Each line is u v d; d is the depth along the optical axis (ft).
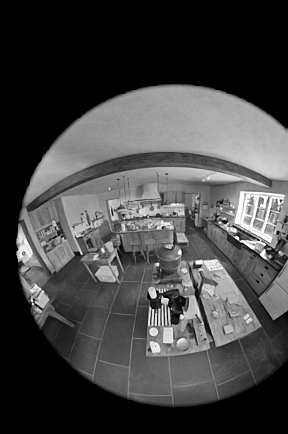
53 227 5.997
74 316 3.315
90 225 11.567
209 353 2.739
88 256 5.529
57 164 1.369
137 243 8.570
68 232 7.938
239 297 3.091
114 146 2.188
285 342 1.721
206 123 1.394
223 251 10.279
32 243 3.240
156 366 2.253
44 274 5.211
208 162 3.872
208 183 12.194
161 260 3.326
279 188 3.883
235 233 9.092
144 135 1.979
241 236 8.669
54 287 4.486
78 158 1.883
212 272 4.536
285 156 1.352
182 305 2.590
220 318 2.482
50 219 5.309
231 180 8.105
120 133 1.567
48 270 5.094
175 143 2.699
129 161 3.446
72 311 3.540
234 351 2.547
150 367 2.178
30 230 2.849
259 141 1.412
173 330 2.120
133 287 6.488
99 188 9.133
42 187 1.923
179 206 16.249
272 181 4.266
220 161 3.833
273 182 4.211
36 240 3.638
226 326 2.155
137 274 7.755
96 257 5.488
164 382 1.602
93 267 8.009
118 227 20.949
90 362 1.525
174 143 2.698
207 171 6.500
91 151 1.896
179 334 2.014
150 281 7.143
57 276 5.716
